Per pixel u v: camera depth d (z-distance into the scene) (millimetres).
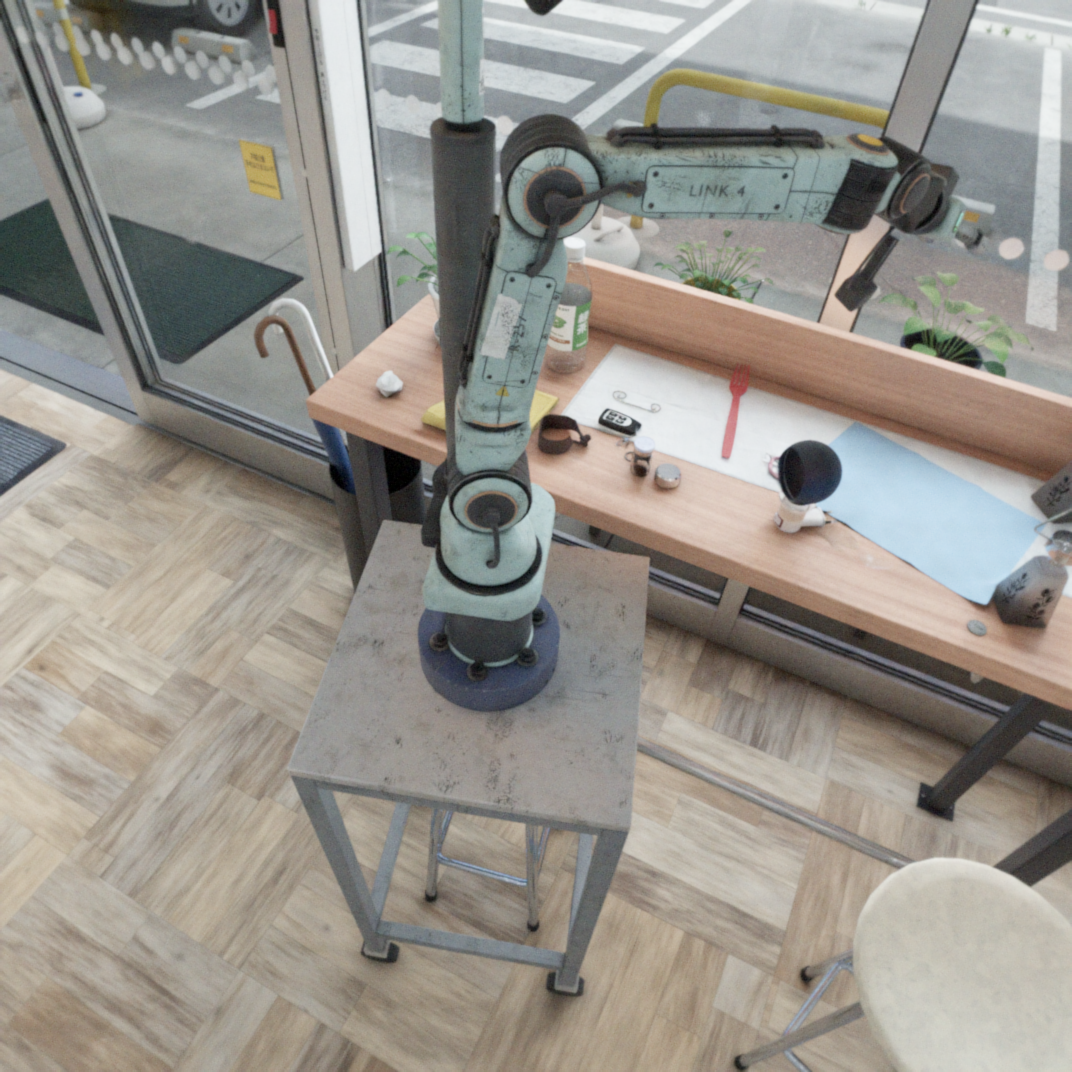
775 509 1039
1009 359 2922
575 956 1211
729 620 1900
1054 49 5987
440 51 556
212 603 2004
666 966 1469
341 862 1046
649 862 1602
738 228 3558
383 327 1787
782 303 3119
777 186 529
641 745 1464
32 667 1852
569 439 1086
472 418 652
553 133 499
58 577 2039
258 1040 1359
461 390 662
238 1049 1348
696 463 1094
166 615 1972
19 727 1745
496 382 629
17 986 1394
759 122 4501
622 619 997
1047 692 881
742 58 5342
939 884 976
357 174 1464
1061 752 1687
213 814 1632
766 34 5790
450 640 897
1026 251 3548
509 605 784
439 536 823
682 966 1470
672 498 1046
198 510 2223
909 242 3547
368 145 1461
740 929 1519
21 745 1715
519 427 668
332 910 1514
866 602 938
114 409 2508
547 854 1606
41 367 2645
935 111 1043
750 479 1076
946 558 991
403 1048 1361
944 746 1807
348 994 1415
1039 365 2905
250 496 2269
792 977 1463
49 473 2301
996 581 961
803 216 547
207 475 2321
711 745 1789
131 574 2057
